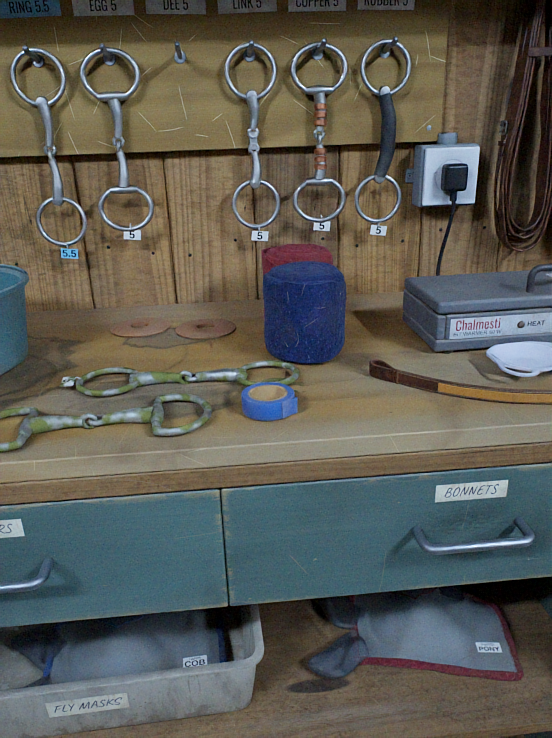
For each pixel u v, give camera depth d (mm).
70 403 675
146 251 993
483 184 1002
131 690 778
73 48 856
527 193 1014
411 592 970
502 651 904
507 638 910
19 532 593
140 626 912
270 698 850
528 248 992
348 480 607
